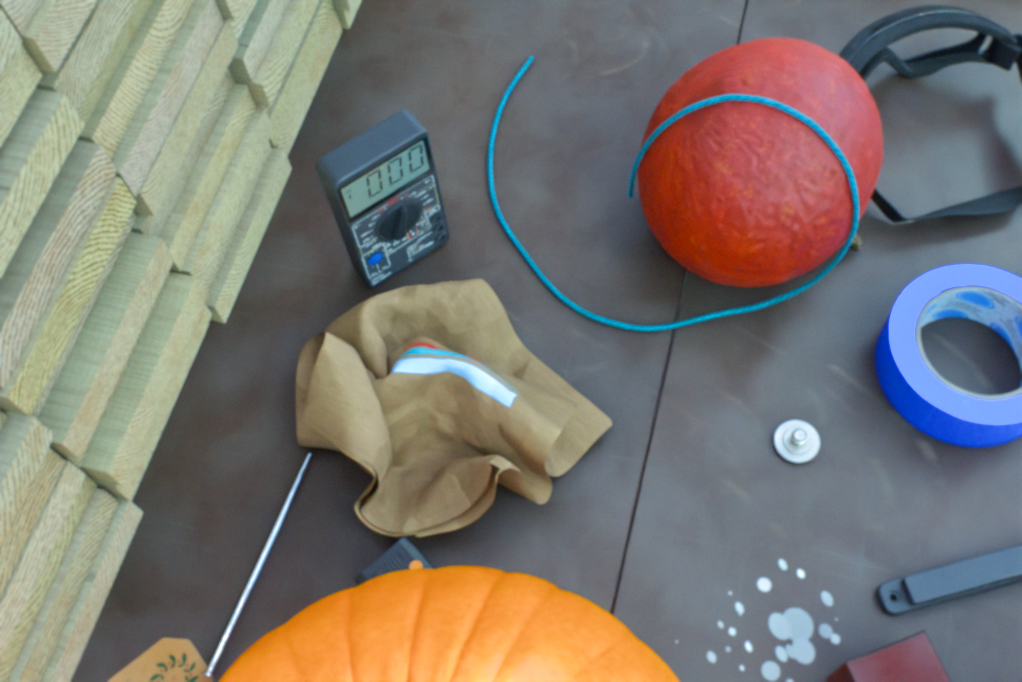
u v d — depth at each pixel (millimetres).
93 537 592
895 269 757
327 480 710
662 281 764
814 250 660
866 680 584
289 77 724
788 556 668
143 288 580
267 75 668
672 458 702
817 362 728
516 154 823
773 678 634
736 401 718
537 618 468
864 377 721
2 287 487
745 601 657
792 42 666
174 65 572
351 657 449
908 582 642
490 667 435
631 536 680
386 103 853
